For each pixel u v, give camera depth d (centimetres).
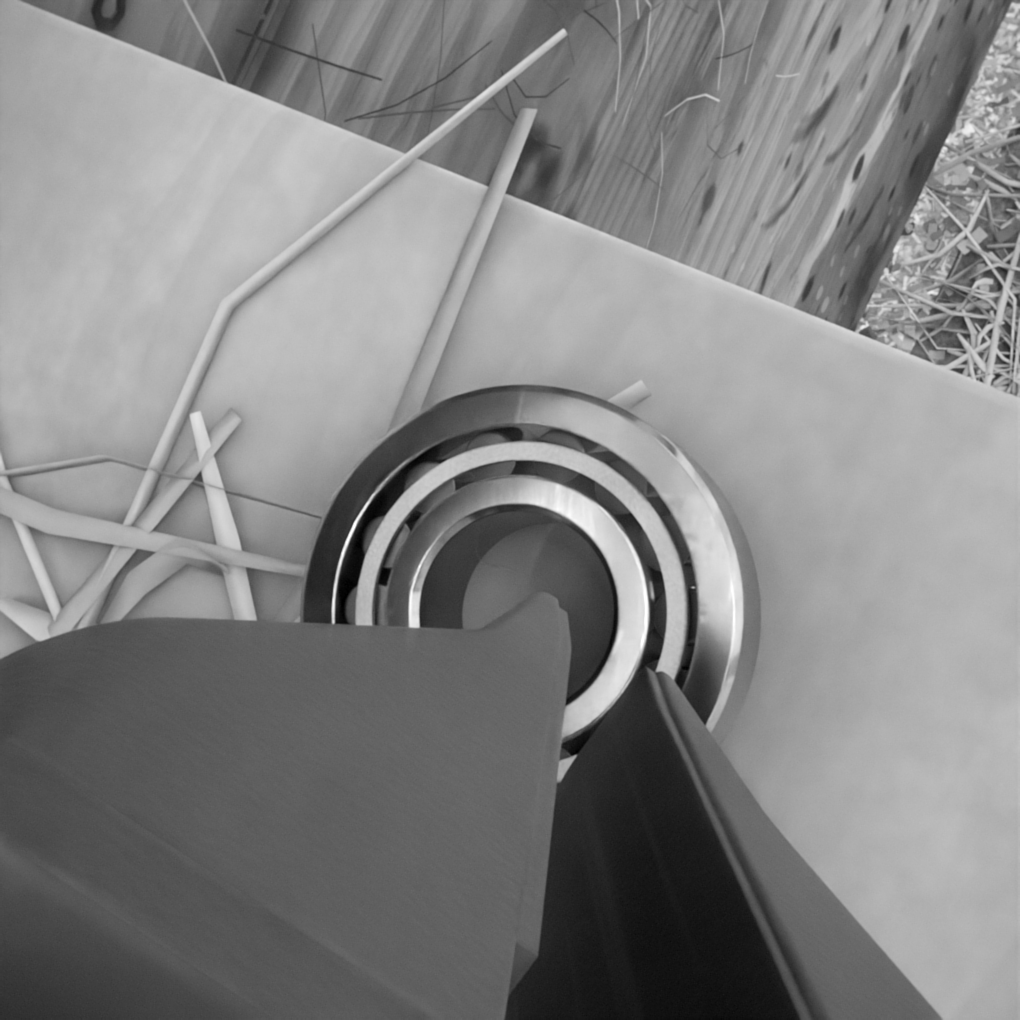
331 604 16.3
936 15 81.4
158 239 19.7
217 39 27.4
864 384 16.6
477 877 5.3
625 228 51.6
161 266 19.6
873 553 16.4
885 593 16.3
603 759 11.3
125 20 25.0
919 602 16.2
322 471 18.6
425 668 7.4
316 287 18.9
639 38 45.3
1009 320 98.6
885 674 16.2
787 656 16.6
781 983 6.7
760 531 16.8
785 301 78.9
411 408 18.1
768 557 16.7
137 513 19.1
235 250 19.3
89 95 20.3
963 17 88.3
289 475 18.7
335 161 19.0
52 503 19.8
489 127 38.9
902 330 100.9
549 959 9.6
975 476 16.1
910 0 74.5
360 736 5.9
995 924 15.6
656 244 55.4
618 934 8.8
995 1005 15.5
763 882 7.8
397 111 34.3
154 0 25.4
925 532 16.2
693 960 7.6
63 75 20.5
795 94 63.3
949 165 100.8
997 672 15.8
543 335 17.9
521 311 18.0
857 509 16.5
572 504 15.7
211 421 19.2
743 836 8.5
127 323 19.7
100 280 19.9
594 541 15.6
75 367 19.9
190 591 19.0
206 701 5.2
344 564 16.4
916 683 16.1
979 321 99.5
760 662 16.6
